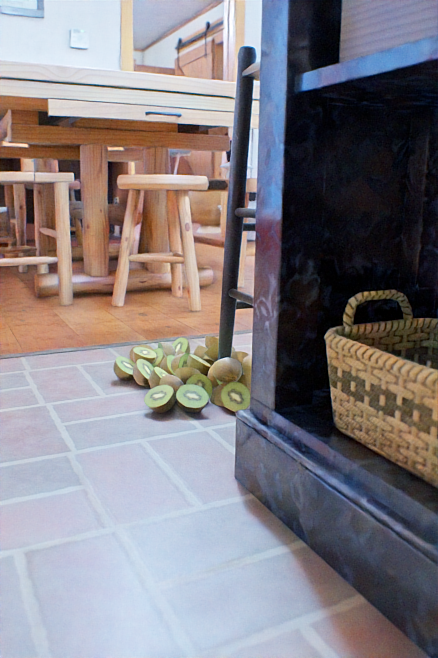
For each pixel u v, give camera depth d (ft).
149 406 3.410
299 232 2.269
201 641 1.694
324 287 2.552
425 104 2.299
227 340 3.889
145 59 27.806
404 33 1.782
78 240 11.388
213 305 6.773
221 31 20.532
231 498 2.512
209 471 2.755
